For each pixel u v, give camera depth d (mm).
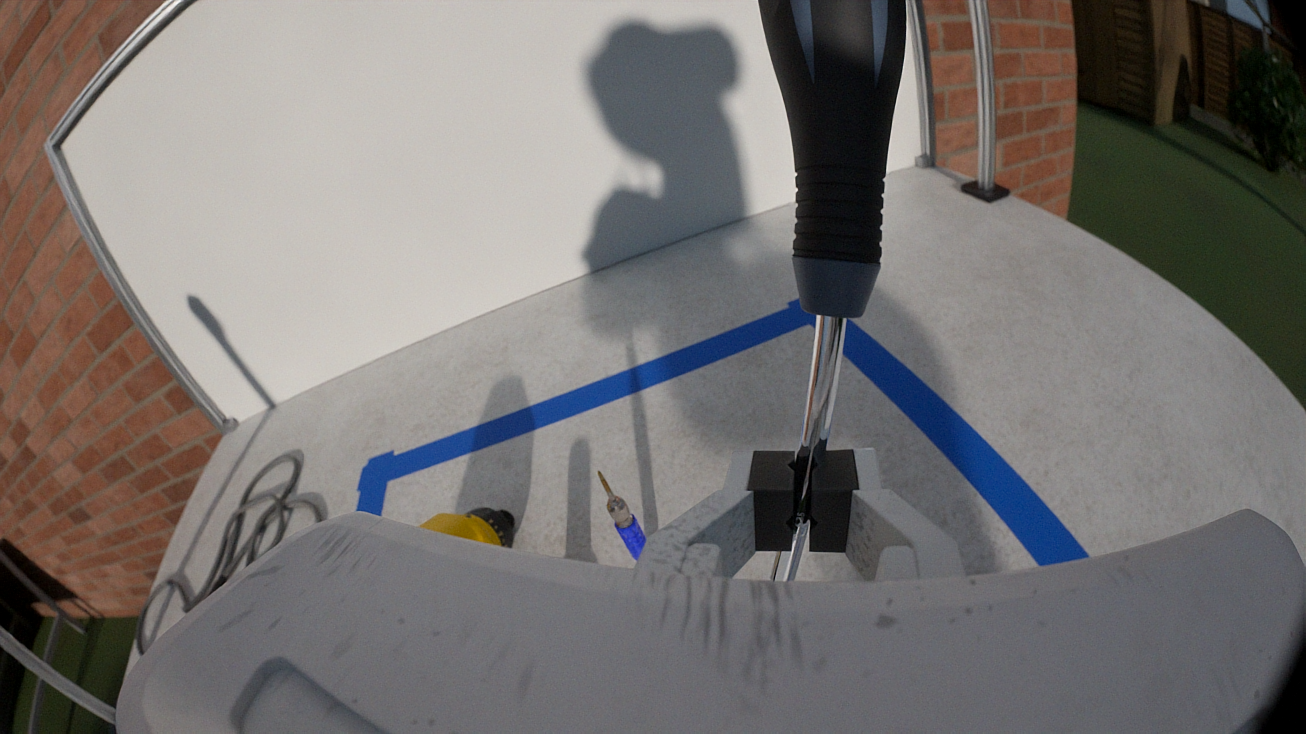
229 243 512
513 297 660
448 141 522
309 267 565
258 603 60
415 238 581
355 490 436
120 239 444
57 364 576
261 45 388
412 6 418
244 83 407
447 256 605
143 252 470
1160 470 160
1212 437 136
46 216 420
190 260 504
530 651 51
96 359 612
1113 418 213
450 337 642
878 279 449
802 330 426
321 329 619
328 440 530
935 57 633
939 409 300
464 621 57
